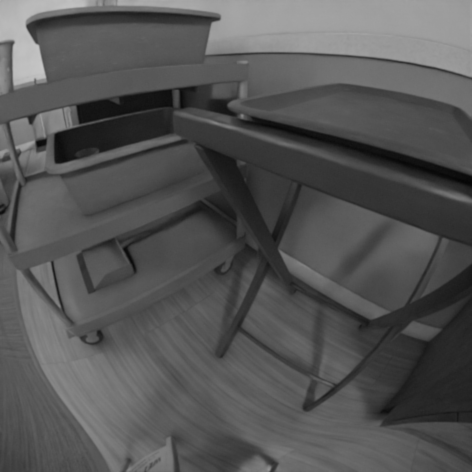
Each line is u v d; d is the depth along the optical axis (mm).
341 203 655
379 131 199
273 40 691
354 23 490
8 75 306
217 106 1008
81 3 2281
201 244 846
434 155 105
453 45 309
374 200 128
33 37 402
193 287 839
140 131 866
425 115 276
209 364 520
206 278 887
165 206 562
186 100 1195
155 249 807
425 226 103
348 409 232
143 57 498
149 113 884
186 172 684
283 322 673
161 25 491
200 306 752
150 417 258
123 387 368
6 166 1808
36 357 292
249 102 260
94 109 908
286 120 179
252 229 383
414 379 174
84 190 471
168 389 406
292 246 862
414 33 381
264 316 706
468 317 180
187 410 328
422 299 200
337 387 291
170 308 733
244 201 341
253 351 569
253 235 404
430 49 358
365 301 621
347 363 454
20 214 457
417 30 372
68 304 503
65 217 484
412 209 109
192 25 547
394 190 117
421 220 105
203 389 423
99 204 513
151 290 607
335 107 300
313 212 748
